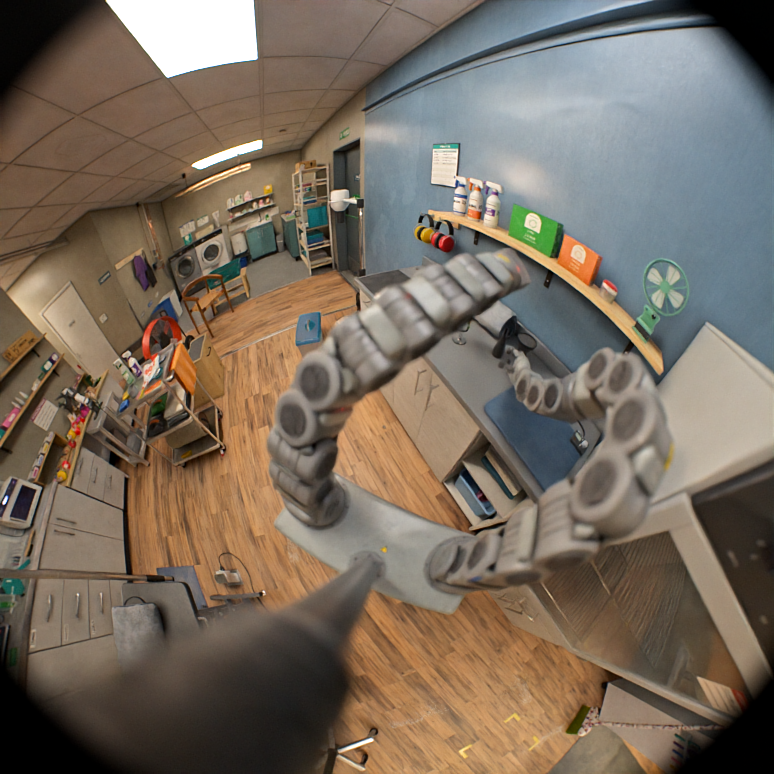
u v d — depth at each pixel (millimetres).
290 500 429
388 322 323
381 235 1765
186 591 267
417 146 841
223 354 2138
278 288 3038
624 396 158
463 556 320
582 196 356
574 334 693
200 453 1238
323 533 492
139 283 1602
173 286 2931
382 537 496
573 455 586
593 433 648
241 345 2225
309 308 2630
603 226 355
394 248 1682
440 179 894
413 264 1557
